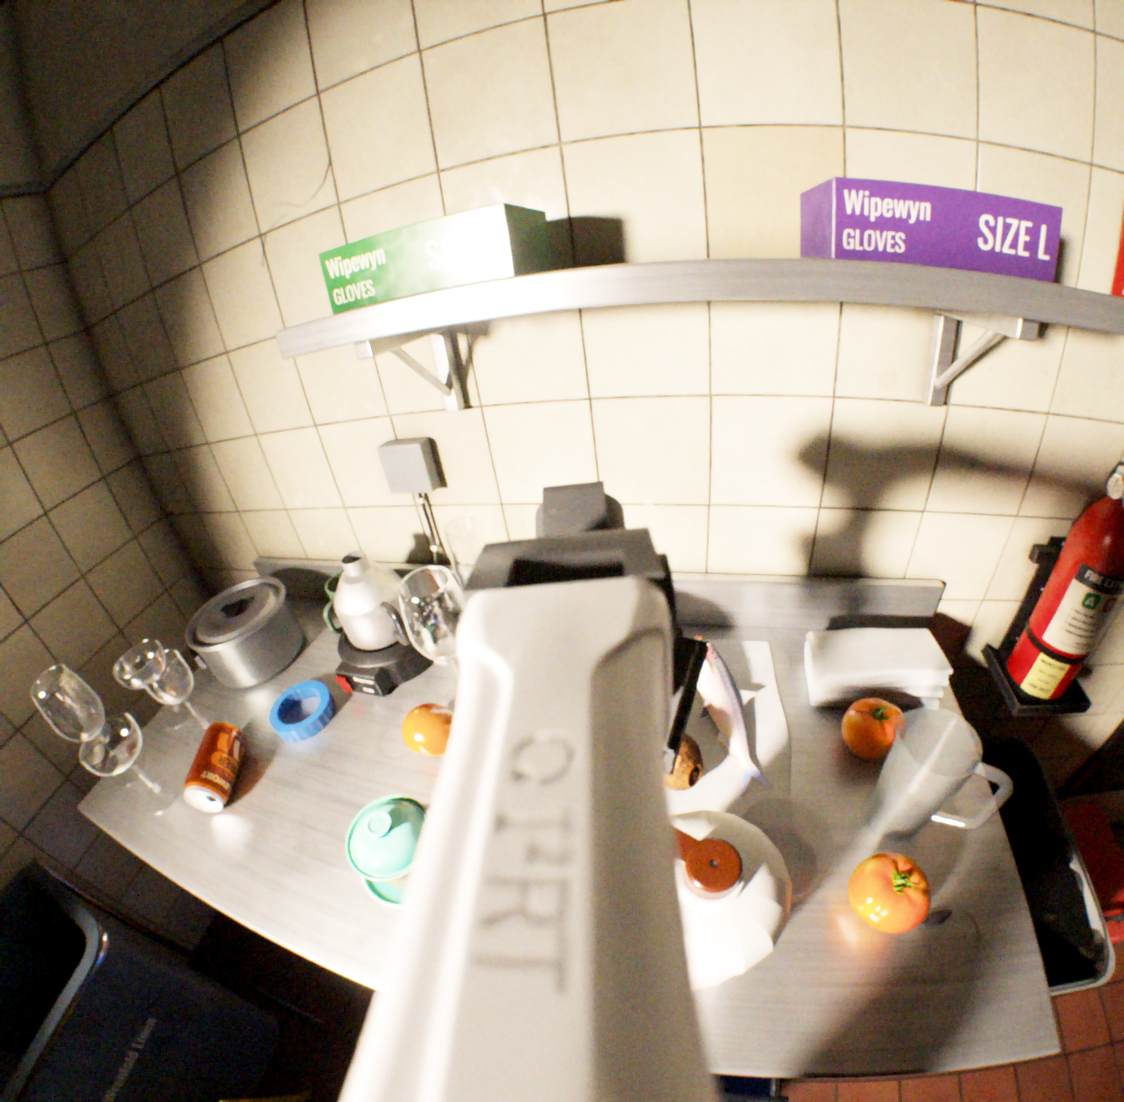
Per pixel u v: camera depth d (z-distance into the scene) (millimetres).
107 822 487
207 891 424
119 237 558
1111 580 427
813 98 352
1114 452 453
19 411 574
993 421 490
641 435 618
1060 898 509
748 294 307
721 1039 300
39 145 450
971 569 610
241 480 817
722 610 722
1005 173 334
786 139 384
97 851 691
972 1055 232
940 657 538
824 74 334
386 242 378
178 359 685
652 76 373
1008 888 341
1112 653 619
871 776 489
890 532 612
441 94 412
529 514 725
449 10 351
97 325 670
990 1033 241
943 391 469
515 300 344
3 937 411
